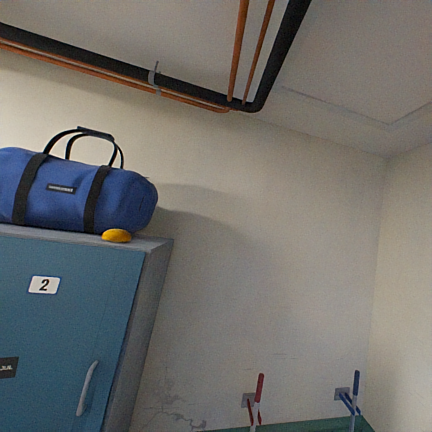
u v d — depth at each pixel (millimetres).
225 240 1213
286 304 1282
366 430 1276
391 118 1122
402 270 1296
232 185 1254
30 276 577
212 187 1219
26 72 1017
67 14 801
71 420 575
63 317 590
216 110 1140
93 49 961
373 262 1492
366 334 1423
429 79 838
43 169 728
